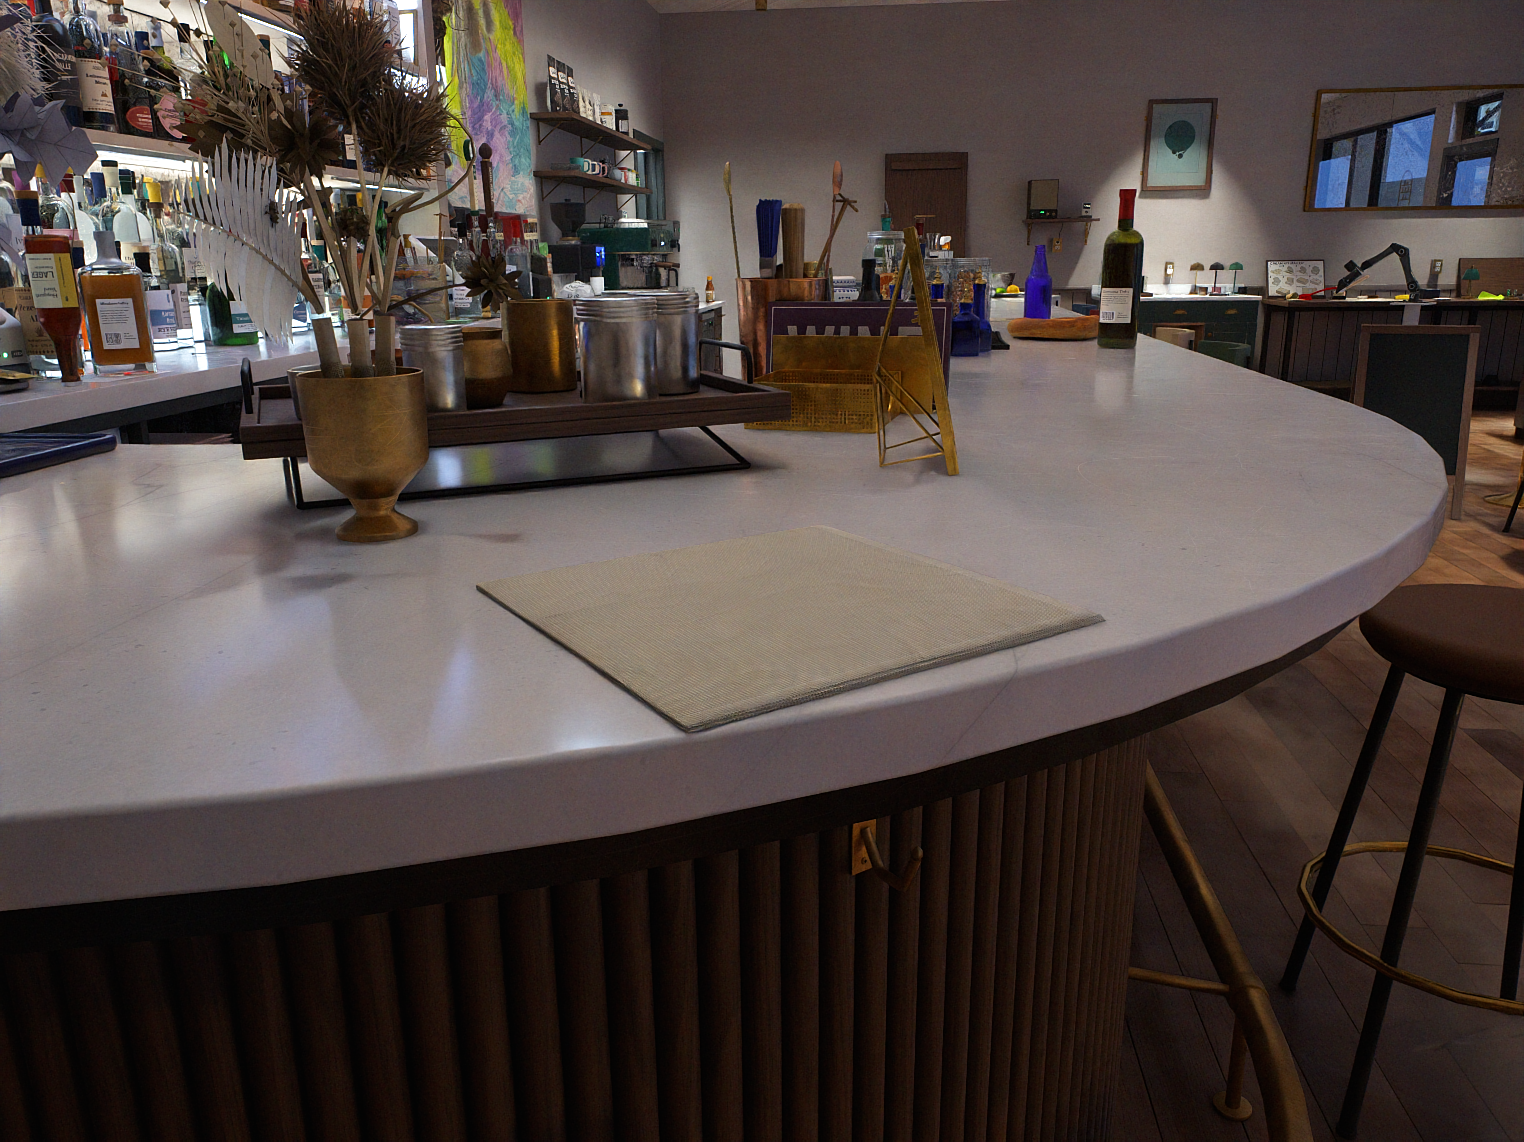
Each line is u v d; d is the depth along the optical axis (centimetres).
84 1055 66.4
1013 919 93.9
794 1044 81.1
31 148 115.7
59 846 40.1
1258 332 911.2
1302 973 200.1
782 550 71.8
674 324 105.4
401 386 74.3
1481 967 201.3
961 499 87.8
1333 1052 180.3
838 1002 82.1
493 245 449.4
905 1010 86.5
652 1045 75.5
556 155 634.0
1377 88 851.5
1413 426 536.5
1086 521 80.2
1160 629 57.2
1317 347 909.0
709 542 75.6
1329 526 77.9
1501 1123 165.4
